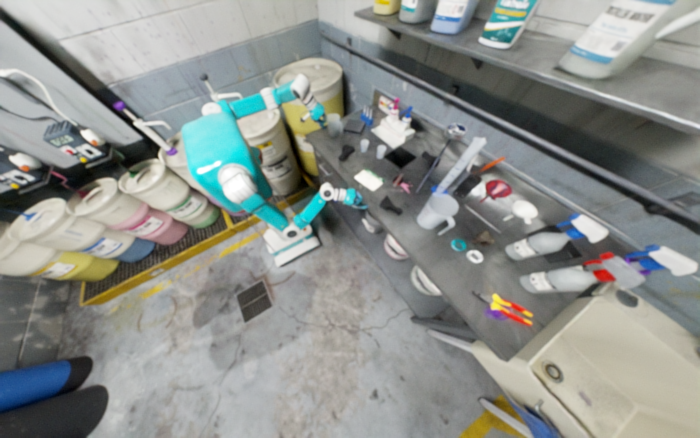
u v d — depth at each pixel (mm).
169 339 1474
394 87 1090
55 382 1233
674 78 381
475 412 1123
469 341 1297
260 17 1202
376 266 1616
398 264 1384
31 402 1158
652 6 313
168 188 1334
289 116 1450
